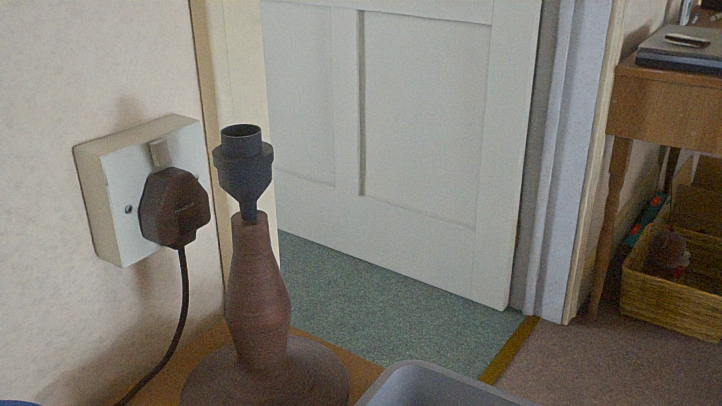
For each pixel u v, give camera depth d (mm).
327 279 2053
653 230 2042
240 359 455
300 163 2171
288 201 2258
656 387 1597
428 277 1997
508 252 1786
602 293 1966
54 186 431
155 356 547
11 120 396
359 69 1879
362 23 1814
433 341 1768
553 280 1787
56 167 428
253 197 401
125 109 461
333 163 2080
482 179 1749
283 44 2021
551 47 1551
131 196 443
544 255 1775
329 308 1911
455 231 1869
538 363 1682
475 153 1749
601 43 1481
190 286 560
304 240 2281
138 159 440
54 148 424
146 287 519
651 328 1808
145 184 450
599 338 1771
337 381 479
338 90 1938
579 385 1606
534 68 1601
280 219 2319
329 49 1918
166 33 474
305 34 1952
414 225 1953
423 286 2011
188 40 493
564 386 1603
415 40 1732
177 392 493
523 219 1771
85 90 432
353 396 487
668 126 1512
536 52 1583
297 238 2295
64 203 440
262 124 562
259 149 392
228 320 436
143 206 447
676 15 2117
